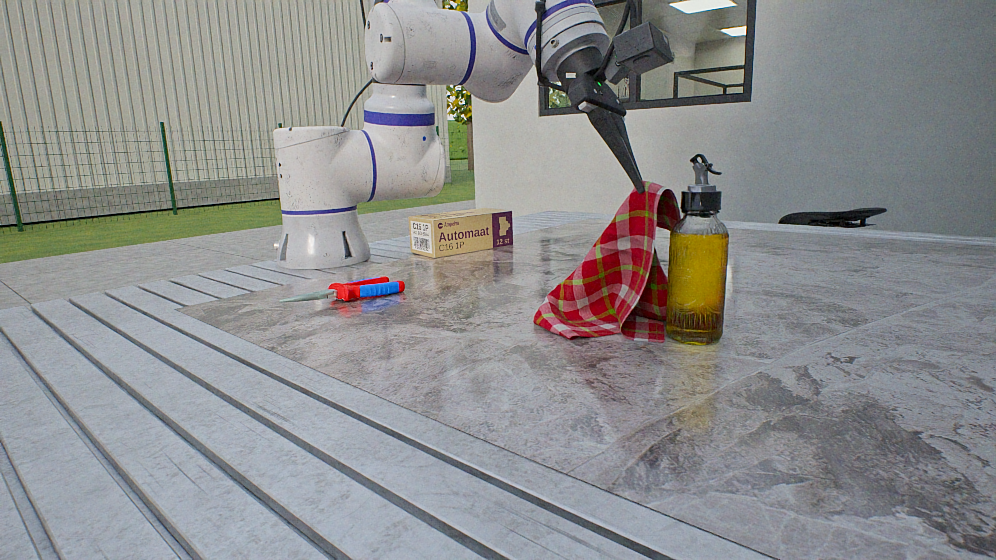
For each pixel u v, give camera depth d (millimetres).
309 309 807
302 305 830
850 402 463
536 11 640
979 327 635
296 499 357
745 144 3351
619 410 466
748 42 3239
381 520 335
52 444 432
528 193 4481
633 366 559
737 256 1096
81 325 760
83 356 669
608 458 394
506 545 310
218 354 631
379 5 682
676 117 3591
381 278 917
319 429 450
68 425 464
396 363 587
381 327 712
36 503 355
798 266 990
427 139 1188
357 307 810
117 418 476
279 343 661
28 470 394
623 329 662
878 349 580
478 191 4822
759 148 3304
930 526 307
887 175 2913
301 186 1084
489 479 383
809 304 753
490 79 775
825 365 543
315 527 330
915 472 359
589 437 424
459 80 756
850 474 361
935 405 451
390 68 690
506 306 791
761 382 510
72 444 432
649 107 3709
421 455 407
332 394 517
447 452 410
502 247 1281
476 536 318
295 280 1006
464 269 1052
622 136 661
